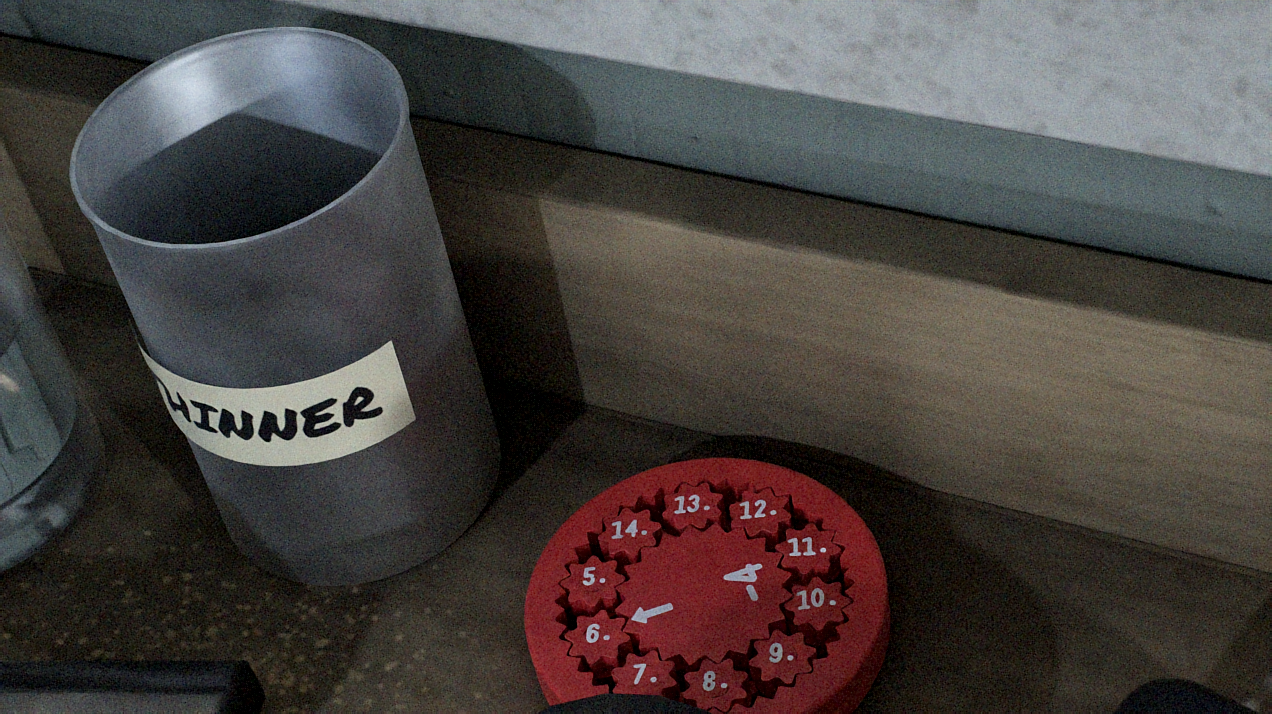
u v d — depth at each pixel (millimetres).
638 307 490
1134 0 375
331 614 492
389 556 492
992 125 410
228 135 483
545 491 509
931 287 443
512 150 490
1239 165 391
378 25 491
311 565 492
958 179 447
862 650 447
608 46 439
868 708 453
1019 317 438
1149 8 375
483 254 501
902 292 448
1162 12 374
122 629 497
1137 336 427
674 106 468
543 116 489
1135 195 429
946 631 464
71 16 539
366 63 459
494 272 504
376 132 477
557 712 409
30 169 558
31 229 579
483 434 501
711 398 502
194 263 423
